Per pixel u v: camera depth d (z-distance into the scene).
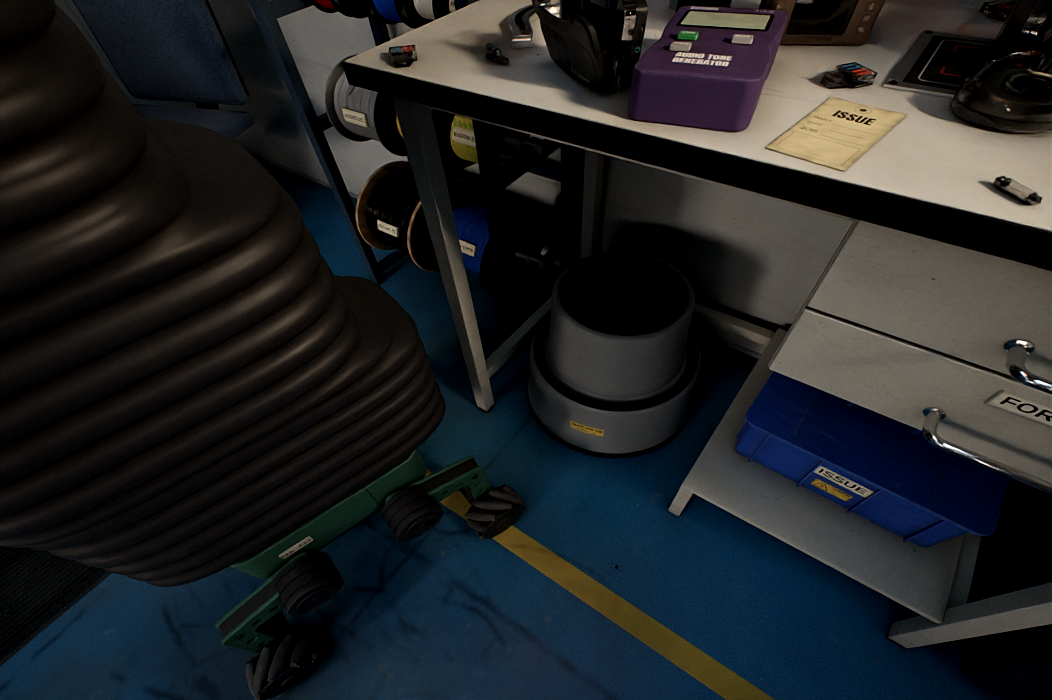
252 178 0.463
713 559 1.019
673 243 1.227
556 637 0.948
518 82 0.512
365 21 1.288
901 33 0.528
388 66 0.563
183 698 0.924
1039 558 0.780
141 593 1.051
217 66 1.439
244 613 0.792
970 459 0.442
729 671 0.895
